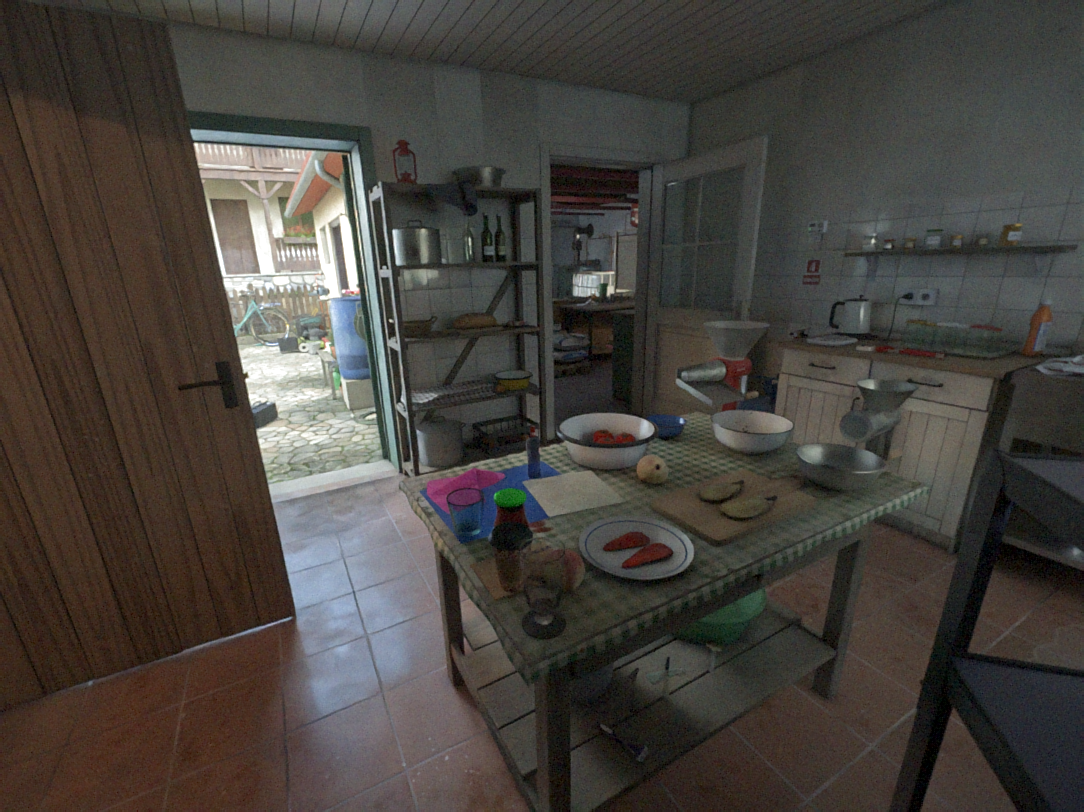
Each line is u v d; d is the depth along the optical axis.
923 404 2.212
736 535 1.051
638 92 3.420
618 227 10.310
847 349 2.488
